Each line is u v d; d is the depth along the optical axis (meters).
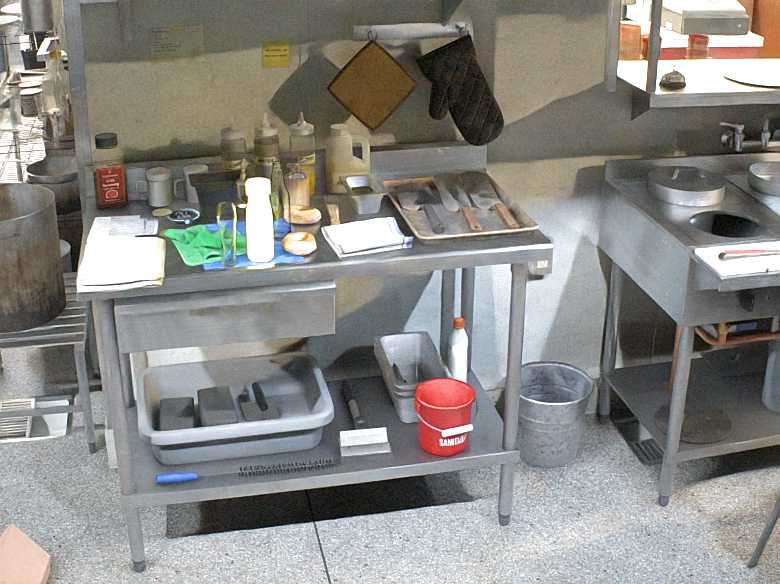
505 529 3.047
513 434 2.934
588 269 3.452
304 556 2.929
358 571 2.871
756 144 3.335
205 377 3.162
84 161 2.948
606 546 2.964
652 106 3.017
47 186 3.733
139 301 2.465
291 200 2.893
